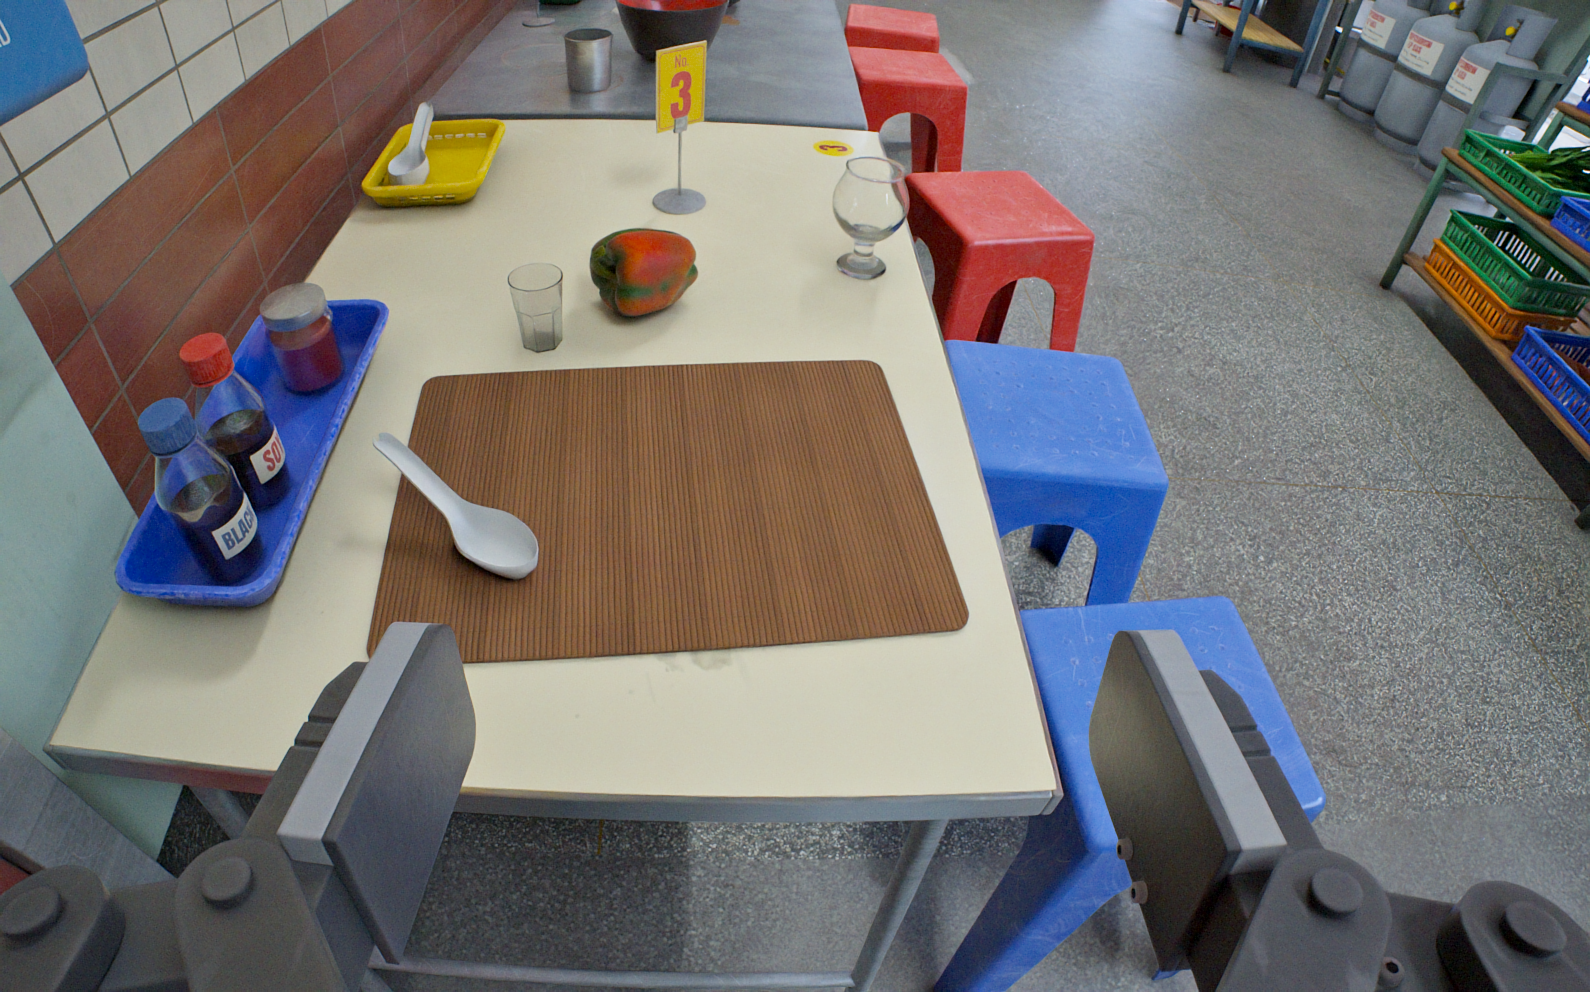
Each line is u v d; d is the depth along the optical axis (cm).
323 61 82.0
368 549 55.0
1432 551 167.3
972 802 46.5
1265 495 174.9
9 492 44.3
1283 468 181.8
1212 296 232.3
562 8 143.4
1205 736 8.8
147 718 44.5
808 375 70.4
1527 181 192.0
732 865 114.4
